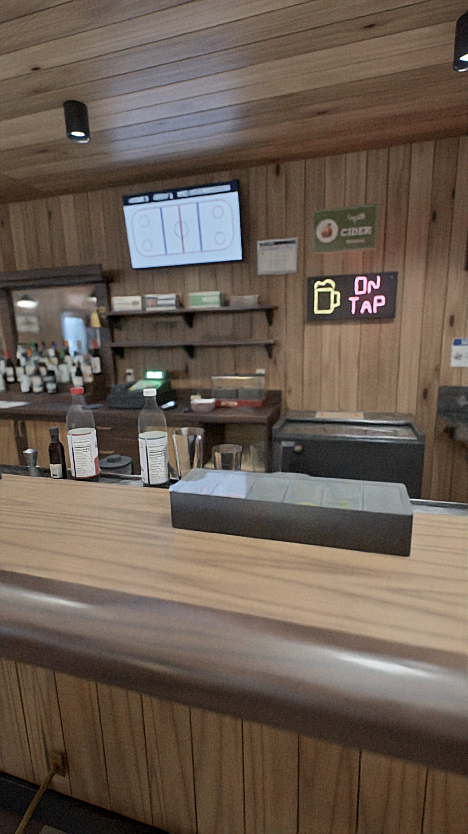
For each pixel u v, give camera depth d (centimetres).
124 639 53.2
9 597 61.1
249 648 50.1
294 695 45.7
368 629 56.4
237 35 166.0
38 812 123.4
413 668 45.9
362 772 88.3
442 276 279.8
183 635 52.6
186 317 325.9
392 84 202.4
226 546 79.2
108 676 52.8
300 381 323.3
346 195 286.2
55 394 354.1
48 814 122.1
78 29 160.4
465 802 82.5
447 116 234.6
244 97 210.1
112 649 52.7
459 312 281.4
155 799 109.2
